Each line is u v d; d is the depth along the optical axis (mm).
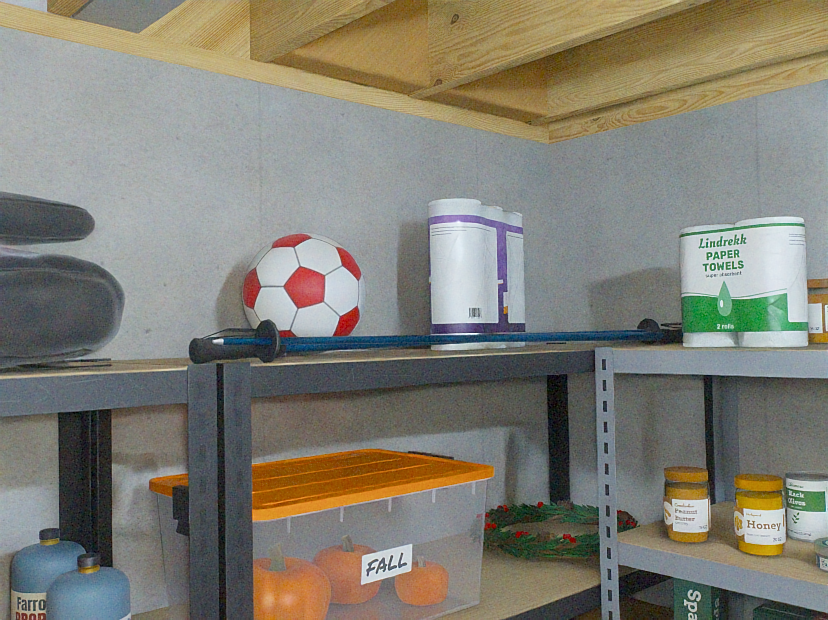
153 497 1442
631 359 1464
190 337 1499
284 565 1284
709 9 1757
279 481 1336
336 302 1383
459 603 1420
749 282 1433
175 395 979
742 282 1445
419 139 1893
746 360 1306
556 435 2160
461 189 1979
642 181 1990
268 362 1113
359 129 1778
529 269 2134
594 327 2092
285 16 1508
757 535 1362
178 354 1483
